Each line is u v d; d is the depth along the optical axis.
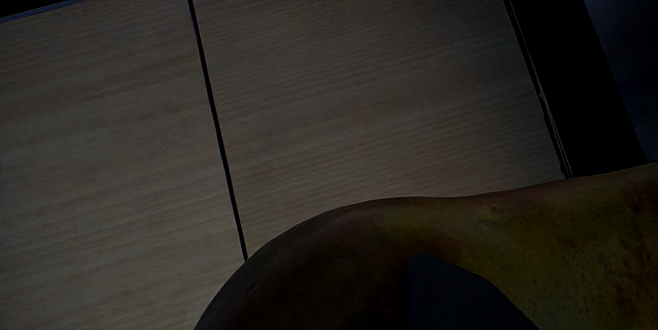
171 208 1.504
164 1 1.643
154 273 1.465
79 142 1.544
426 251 0.141
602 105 0.789
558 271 0.151
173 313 1.443
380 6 1.645
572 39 0.813
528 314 0.142
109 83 1.584
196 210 1.504
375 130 1.559
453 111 1.573
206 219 1.498
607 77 0.794
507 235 0.153
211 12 1.636
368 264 0.138
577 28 0.814
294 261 0.143
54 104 1.568
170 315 1.441
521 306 0.142
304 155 1.541
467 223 0.150
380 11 1.642
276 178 1.526
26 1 1.721
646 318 0.155
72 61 1.598
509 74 1.600
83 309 1.443
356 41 1.619
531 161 1.542
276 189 1.519
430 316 0.122
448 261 0.141
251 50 1.610
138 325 1.435
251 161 1.536
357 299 0.135
